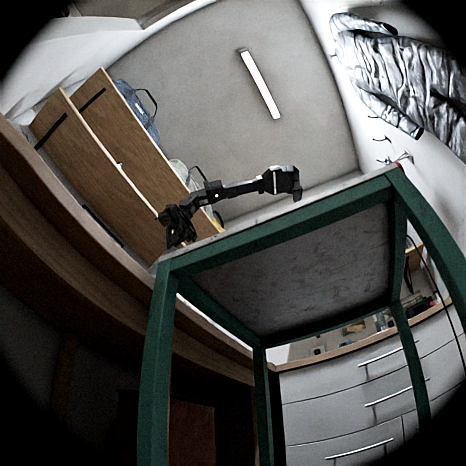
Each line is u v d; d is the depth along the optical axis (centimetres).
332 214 37.3
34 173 28.0
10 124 24.1
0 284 49.7
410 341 49.3
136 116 117.2
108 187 101.2
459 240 72.3
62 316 58.6
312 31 134.8
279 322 66.8
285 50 146.7
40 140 73.6
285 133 192.4
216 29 135.0
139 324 46.9
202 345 64.7
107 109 110.1
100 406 65.1
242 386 108.6
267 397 59.6
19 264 42.4
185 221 80.0
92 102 105.9
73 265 36.9
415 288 120.9
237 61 152.8
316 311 64.0
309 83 163.8
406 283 126.4
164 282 43.2
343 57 98.5
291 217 39.7
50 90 81.2
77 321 59.7
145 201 108.4
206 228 168.1
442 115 49.0
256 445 65.4
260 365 67.1
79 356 70.1
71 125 79.7
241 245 41.0
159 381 30.2
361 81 96.3
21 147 25.7
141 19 97.2
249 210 243.3
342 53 96.7
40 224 32.2
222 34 138.0
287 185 88.4
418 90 55.5
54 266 32.7
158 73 154.5
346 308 64.7
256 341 69.7
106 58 112.0
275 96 171.7
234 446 102.7
